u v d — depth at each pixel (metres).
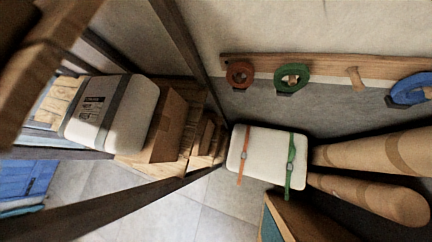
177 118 0.448
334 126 0.692
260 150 0.798
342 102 0.458
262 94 0.566
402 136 0.358
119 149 0.268
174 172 0.460
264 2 0.228
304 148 0.730
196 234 1.275
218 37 0.333
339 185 0.607
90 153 0.471
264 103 0.649
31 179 1.952
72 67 0.836
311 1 0.205
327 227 0.638
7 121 0.094
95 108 0.306
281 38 0.288
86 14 0.131
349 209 0.678
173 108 0.418
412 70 0.237
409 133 0.343
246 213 1.213
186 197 1.430
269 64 0.353
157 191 0.314
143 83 0.311
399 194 0.362
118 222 1.565
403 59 0.231
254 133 0.844
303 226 0.599
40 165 2.045
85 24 0.133
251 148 0.818
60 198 2.003
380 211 0.400
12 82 0.097
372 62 0.254
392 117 0.452
